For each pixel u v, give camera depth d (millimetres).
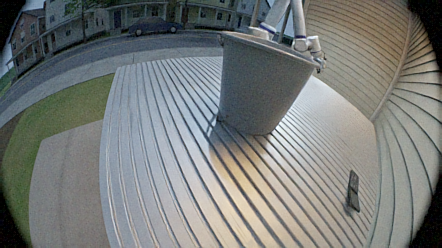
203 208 217
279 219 218
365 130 595
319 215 217
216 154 329
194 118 413
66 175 688
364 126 641
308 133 437
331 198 243
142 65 673
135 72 603
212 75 664
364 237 127
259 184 269
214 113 431
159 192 223
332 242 151
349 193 235
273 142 374
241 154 326
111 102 390
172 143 316
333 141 427
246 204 233
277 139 388
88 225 503
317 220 202
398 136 353
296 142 395
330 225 186
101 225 560
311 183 279
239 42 236
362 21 837
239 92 305
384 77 860
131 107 388
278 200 243
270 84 256
